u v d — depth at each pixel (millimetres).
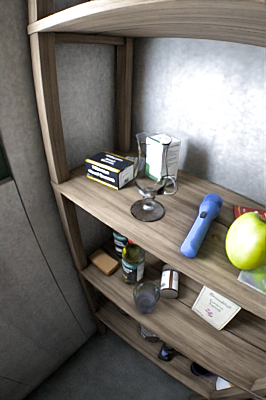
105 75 538
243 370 485
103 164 506
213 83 442
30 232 561
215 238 386
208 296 565
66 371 1050
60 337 933
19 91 374
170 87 517
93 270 773
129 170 522
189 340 574
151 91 558
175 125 567
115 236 755
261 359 506
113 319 1002
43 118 418
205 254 363
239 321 620
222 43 378
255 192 507
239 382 457
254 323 610
